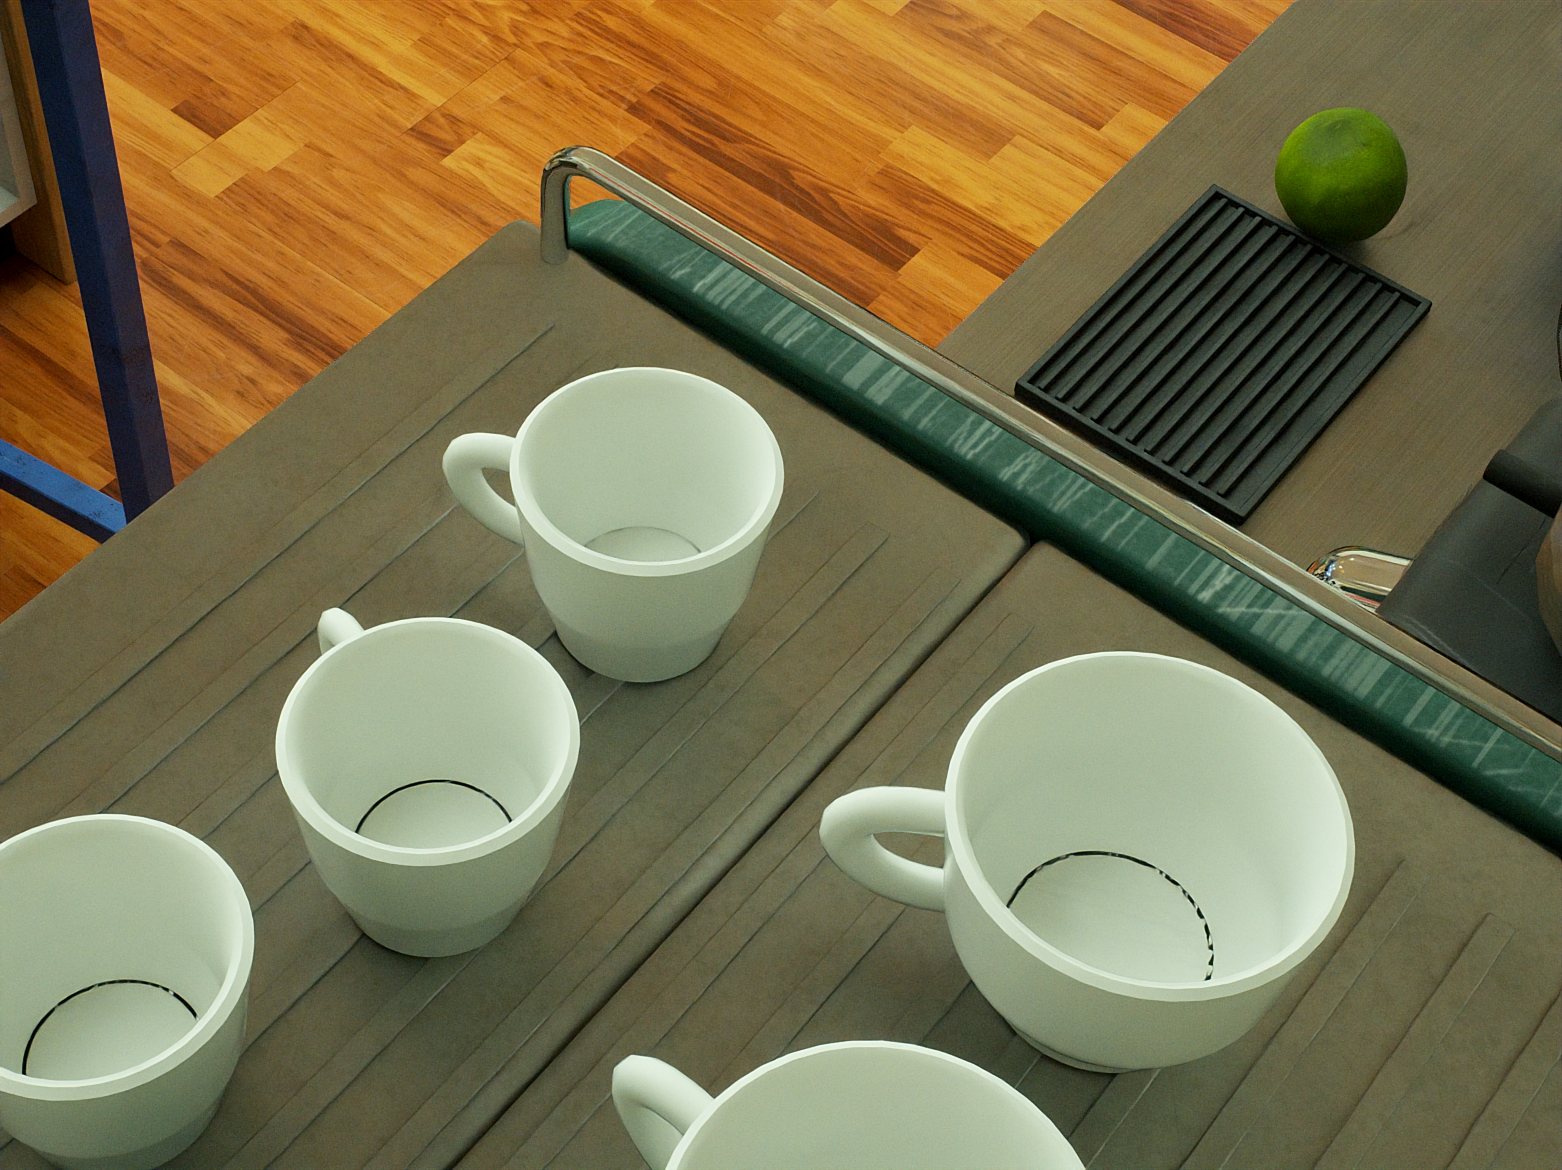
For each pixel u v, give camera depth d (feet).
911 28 9.565
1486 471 2.846
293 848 1.903
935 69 9.434
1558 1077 1.872
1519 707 1.889
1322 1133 1.829
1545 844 1.998
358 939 1.861
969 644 2.071
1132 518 2.140
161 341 8.326
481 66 9.253
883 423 2.201
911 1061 1.610
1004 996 1.743
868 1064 1.613
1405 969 1.917
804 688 2.032
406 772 1.897
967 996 1.873
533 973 1.858
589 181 8.935
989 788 1.832
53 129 6.051
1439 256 4.741
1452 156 4.912
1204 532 1.974
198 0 9.347
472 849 1.704
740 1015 1.850
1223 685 1.808
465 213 8.792
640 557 2.050
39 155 8.002
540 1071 1.826
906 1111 1.646
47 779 1.928
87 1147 1.652
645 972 1.867
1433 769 2.034
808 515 2.141
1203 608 2.093
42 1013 1.765
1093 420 4.398
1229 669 2.076
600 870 1.915
